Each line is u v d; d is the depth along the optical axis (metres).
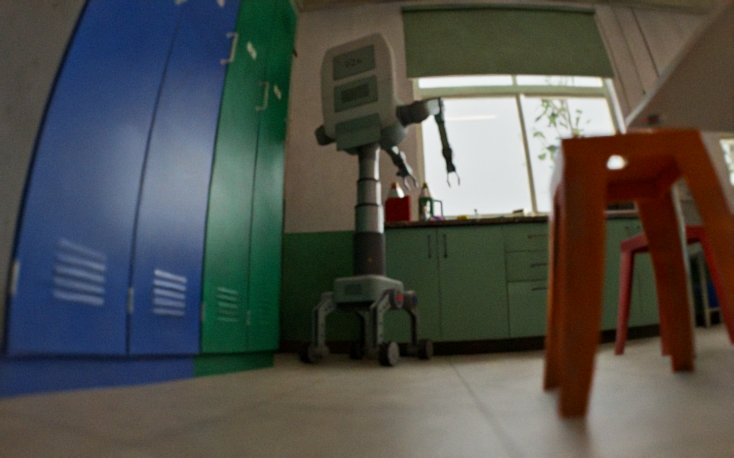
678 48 3.259
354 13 3.765
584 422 0.473
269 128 1.720
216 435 0.470
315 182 3.379
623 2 3.402
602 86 3.367
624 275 1.431
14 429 0.347
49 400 0.512
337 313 3.106
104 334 0.715
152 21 0.864
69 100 0.624
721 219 0.516
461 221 2.546
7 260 0.493
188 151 1.082
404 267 2.546
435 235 2.568
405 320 2.471
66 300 0.620
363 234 2.065
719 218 0.517
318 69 3.647
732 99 0.914
